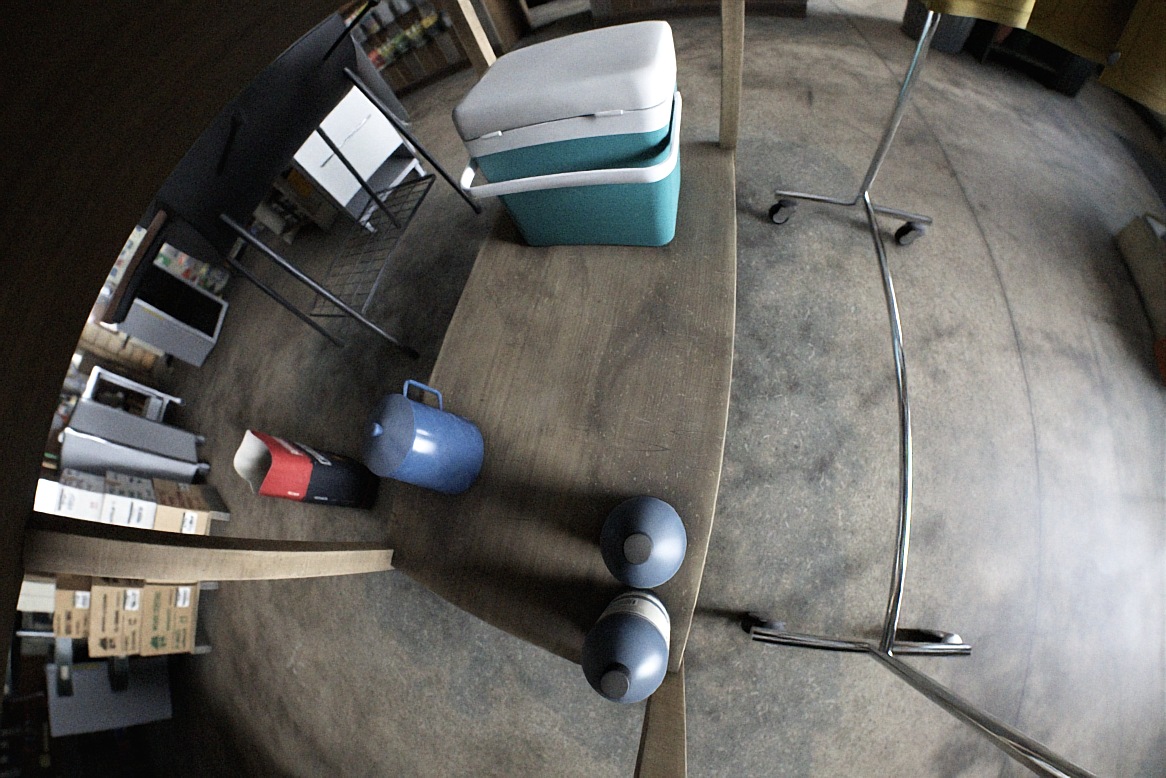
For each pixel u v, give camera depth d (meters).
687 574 0.428
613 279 0.633
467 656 0.625
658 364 0.549
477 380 0.646
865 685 0.384
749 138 0.907
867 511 0.502
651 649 0.274
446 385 0.666
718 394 0.503
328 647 0.722
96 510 0.513
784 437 0.605
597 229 0.628
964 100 0.701
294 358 1.261
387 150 1.177
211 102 0.156
